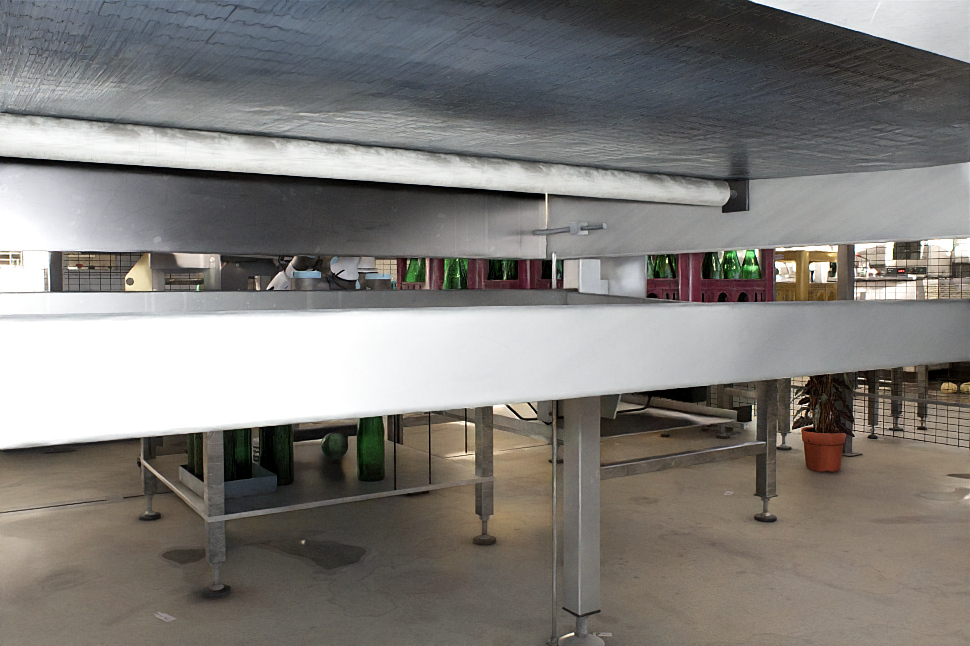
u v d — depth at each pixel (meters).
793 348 0.529
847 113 0.878
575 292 1.789
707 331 0.487
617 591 2.230
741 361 0.503
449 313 0.394
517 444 4.369
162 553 2.562
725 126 0.929
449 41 0.621
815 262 4.686
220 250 1.633
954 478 3.510
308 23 0.575
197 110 0.884
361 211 1.790
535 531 2.792
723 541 2.665
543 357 0.424
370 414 0.374
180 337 0.328
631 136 1.003
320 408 0.361
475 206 1.943
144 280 3.466
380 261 10.416
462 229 1.926
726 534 2.741
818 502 3.140
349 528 2.835
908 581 2.279
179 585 2.282
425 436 4.619
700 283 2.615
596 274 1.839
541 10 0.566
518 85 0.743
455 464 2.836
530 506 3.116
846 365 0.560
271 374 0.349
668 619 2.036
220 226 1.632
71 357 0.308
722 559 2.487
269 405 0.348
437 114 0.877
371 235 1.804
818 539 2.675
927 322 0.611
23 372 0.299
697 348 0.483
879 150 1.089
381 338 0.375
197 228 1.608
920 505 3.079
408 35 0.605
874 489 3.334
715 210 1.600
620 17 0.583
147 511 2.954
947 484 3.404
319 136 1.071
